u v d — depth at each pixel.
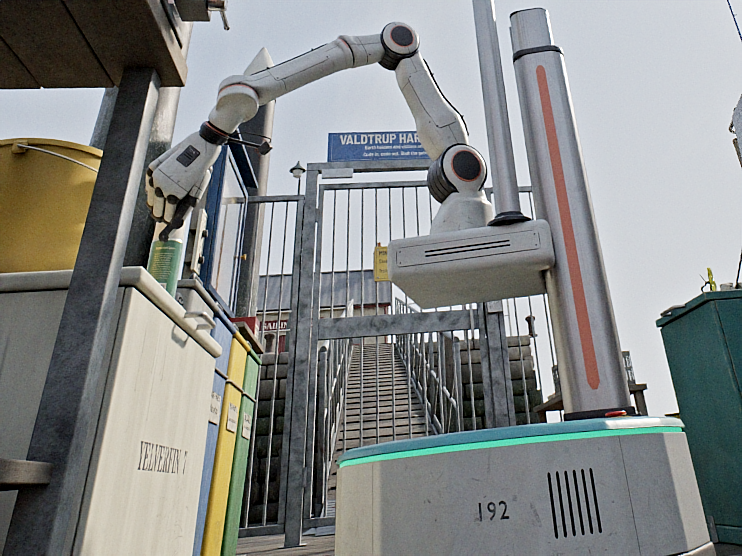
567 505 0.921
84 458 0.936
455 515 0.922
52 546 0.764
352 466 1.068
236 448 2.562
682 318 2.120
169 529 1.272
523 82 1.515
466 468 0.950
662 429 1.062
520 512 0.912
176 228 1.320
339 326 4.147
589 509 0.924
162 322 1.223
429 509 0.941
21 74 1.110
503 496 0.925
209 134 1.386
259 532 3.520
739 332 1.910
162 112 3.660
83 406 0.847
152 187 1.347
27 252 1.147
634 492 0.959
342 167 4.730
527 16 1.626
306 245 4.387
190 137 1.397
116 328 1.036
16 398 0.967
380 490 0.992
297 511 3.575
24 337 1.013
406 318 4.220
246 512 3.572
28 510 0.772
